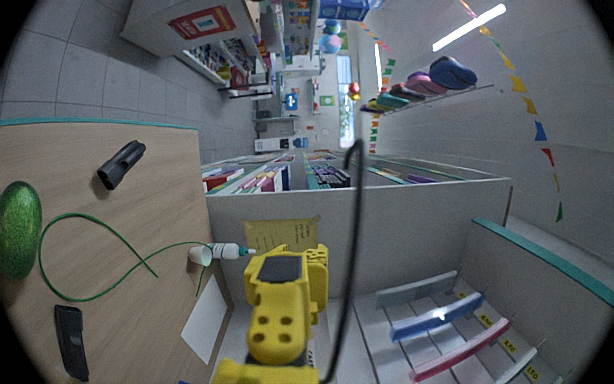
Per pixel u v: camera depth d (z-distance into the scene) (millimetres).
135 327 147
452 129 1703
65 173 88
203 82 1871
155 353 159
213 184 990
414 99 1790
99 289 112
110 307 118
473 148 1427
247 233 515
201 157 1960
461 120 1537
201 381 229
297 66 4062
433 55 1710
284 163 1451
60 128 74
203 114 1962
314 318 103
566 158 461
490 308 357
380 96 2096
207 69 1687
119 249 165
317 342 415
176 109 1414
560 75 347
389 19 2431
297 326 63
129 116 849
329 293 581
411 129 2580
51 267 52
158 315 205
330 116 4855
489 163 1239
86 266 103
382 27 2763
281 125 4835
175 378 167
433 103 1958
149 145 246
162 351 176
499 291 350
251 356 53
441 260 589
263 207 502
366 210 521
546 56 399
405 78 2484
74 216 99
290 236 524
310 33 1750
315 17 1278
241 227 511
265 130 4599
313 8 1283
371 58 3619
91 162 128
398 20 2183
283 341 58
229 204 495
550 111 531
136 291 177
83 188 116
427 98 2059
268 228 515
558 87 402
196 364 245
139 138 219
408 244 558
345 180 779
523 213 869
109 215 157
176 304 263
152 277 221
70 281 72
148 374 120
